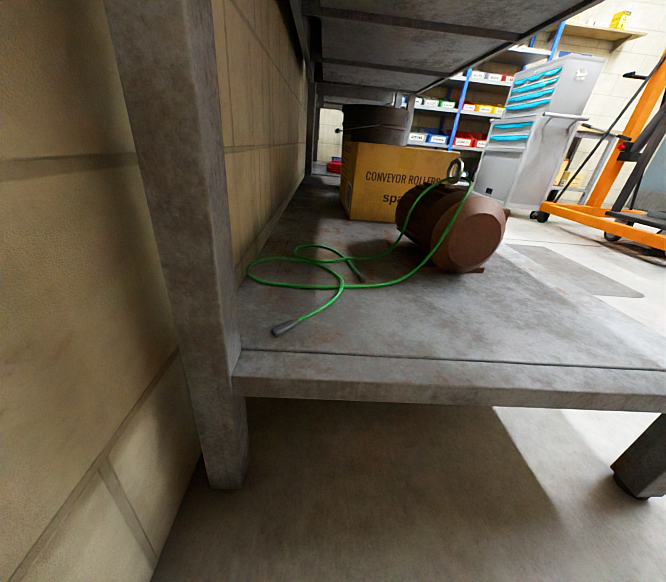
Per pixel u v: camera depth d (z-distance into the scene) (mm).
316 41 1155
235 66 454
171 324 304
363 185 828
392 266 564
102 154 194
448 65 1106
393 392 291
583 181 3771
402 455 443
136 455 257
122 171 214
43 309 159
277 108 864
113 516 231
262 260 523
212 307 234
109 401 217
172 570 305
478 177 2721
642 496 406
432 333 368
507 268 614
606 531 376
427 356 327
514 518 379
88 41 176
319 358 307
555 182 3330
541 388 297
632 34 2880
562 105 1973
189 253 211
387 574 318
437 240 485
